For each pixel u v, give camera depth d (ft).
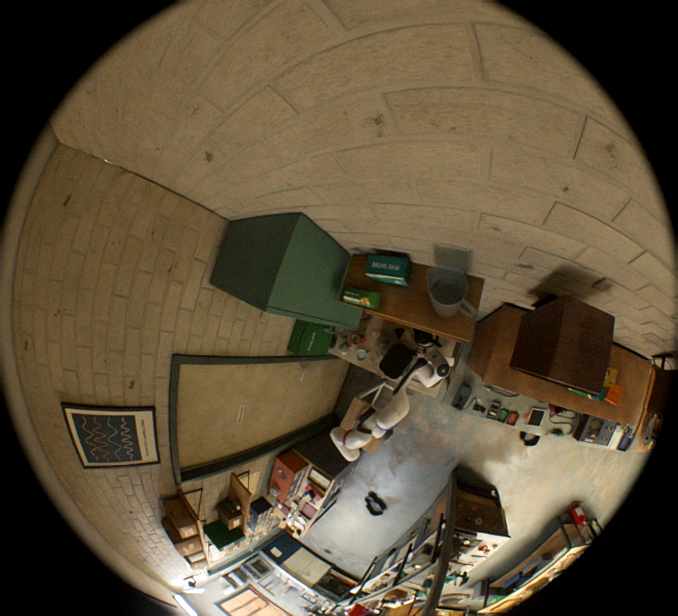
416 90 0.371
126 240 1.417
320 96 0.495
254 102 0.540
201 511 2.704
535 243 0.795
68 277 0.822
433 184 0.837
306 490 4.872
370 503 6.297
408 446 6.299
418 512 5.192
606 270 0.457
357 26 0.171
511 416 2.950
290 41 0.239
